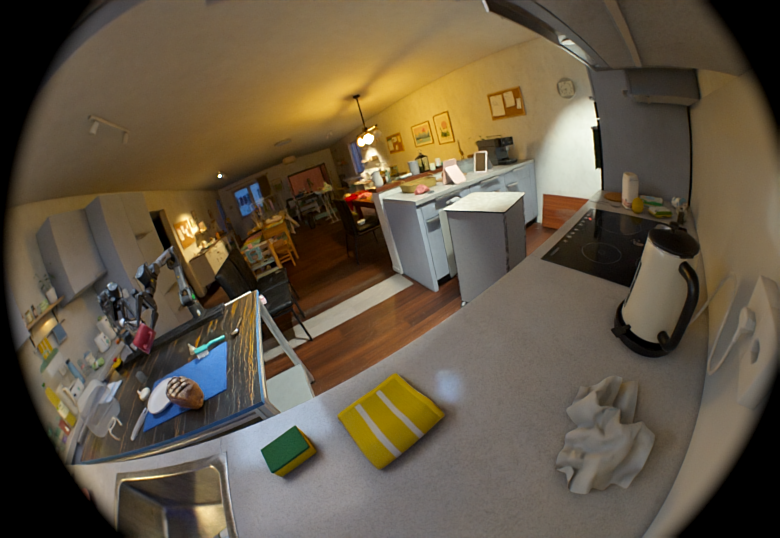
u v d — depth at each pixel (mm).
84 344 576
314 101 2867
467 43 1918
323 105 3226
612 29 115
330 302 2545
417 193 2063
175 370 645
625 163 879
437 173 2657
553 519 119
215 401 500
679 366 189
